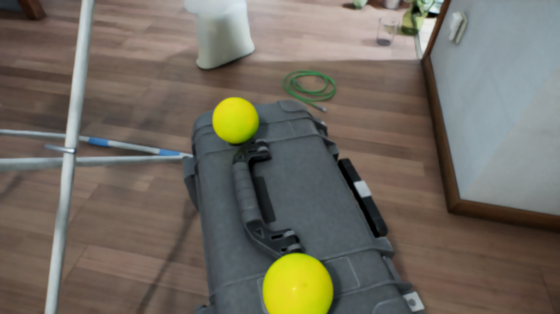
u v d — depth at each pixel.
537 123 0.714
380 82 1.435
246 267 0.406
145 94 1.337
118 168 1.063
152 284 0.808
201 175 0.520
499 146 0.778
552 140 0.737
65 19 1.782
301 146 0.554
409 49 1.642
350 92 1.379
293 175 0.509
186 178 0.566
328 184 0.499
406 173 1.076
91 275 0.820
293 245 0.401
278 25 1.791
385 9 1.969
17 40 1.615
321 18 1.864
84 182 1.020
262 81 1.420
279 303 0.318
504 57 0.820
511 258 0.878
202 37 1.377
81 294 0.788
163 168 1.067
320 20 1.845
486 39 0.938
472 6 1.083
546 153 0.766
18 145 1.124
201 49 1.422
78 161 0.546
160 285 0.807
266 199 0.476
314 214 0.461
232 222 0.449
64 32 1.682
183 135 1.176
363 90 1.391
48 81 1.384
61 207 0.504
